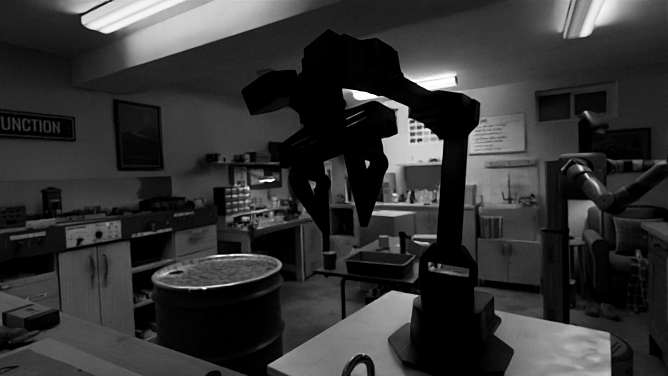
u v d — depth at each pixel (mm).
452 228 653
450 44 2860
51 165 2711
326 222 408
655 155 3663
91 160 2959
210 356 1517
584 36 2595
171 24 2200
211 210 3262
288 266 4580
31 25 2235
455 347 598
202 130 3968
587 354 623
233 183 4344
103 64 2601
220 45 2093
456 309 629
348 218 5003
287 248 4612
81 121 2896
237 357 1537
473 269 621
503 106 4342
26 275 2125
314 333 2996
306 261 4512
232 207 3853
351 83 476
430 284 664
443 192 675
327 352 663
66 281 2252
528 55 3218
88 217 2634
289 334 2994
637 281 3163
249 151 4630
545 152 4147
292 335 2973
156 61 2333
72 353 557
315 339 717
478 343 603
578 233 4028
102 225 2424
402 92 533
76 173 2860
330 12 1718
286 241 4614
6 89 2481
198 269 1894
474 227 4007
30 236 2078
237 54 2258
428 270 672
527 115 4219
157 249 3052
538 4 2208
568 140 4029
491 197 4457
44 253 2138
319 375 588
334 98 404
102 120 3038
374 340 703
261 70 3362
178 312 1527
